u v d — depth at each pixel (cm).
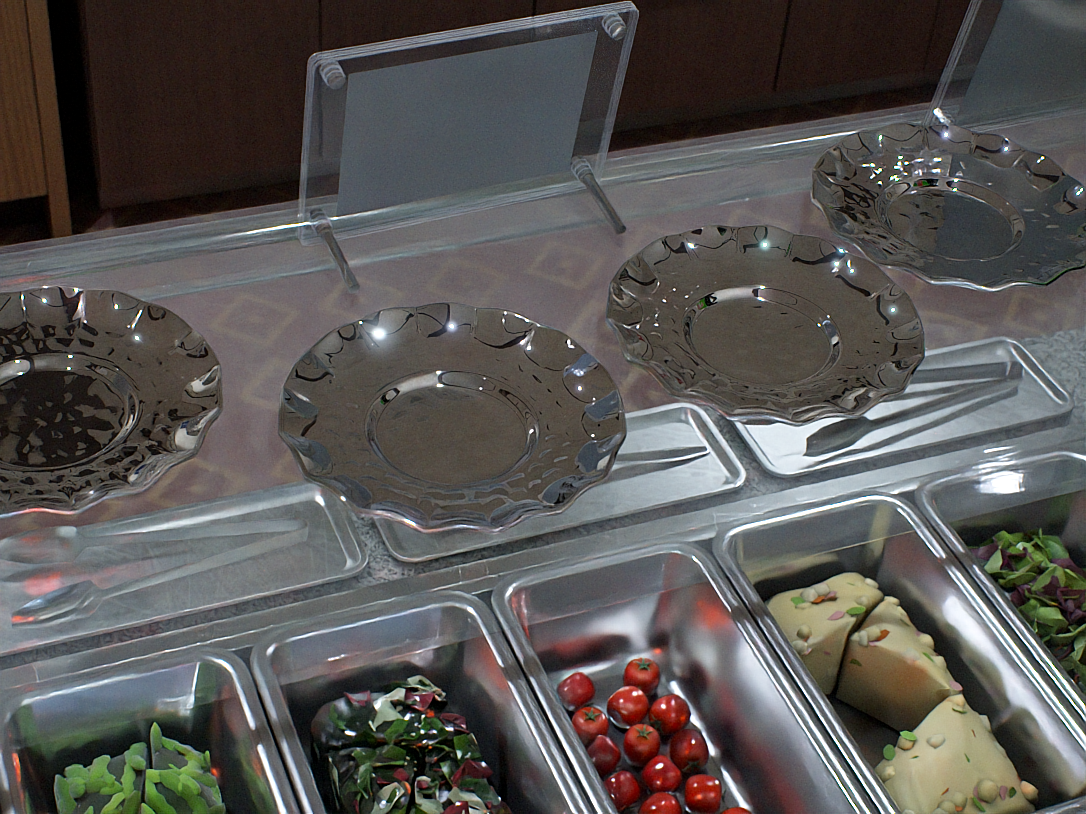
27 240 305.8
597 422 79.0
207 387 78.3
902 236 93.3
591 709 134.6
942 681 133.3
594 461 76.8
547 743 122.9
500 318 83.3
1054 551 148.9
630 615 140.1
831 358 85.0
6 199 295.7
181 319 81.4
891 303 86.8
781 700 127.8
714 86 336.8
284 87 302.7
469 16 307.5
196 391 78.6
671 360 83.1
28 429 77.4
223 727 128.0
